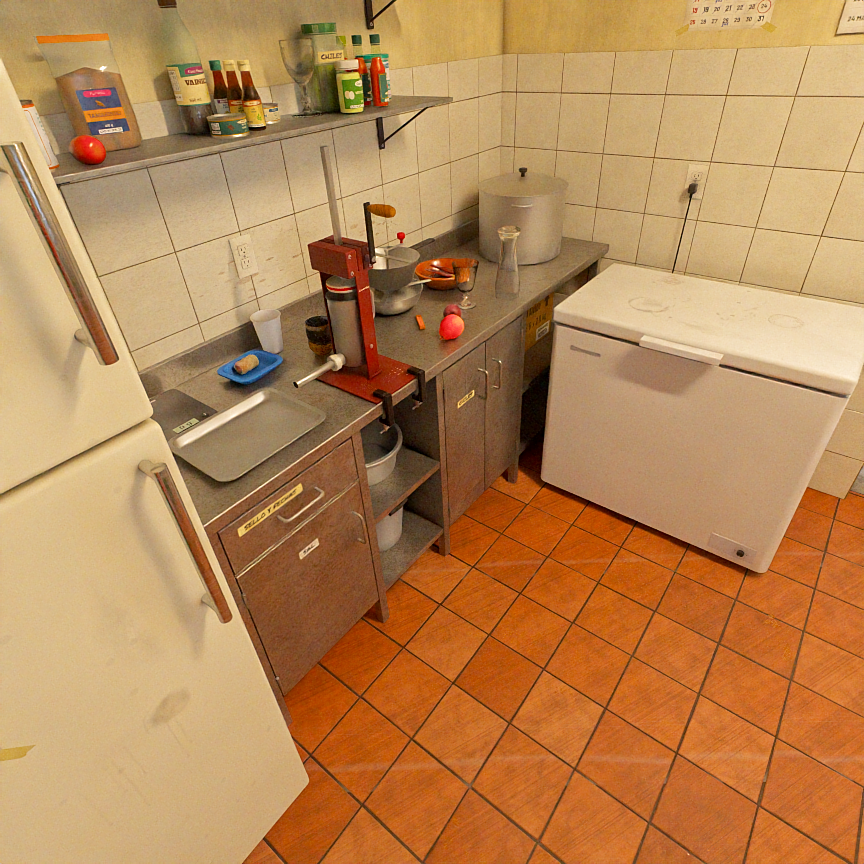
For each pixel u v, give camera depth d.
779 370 1.574
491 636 1.854
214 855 1.240
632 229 2.262
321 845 1.405
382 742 1.596
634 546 2.133
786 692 1.662
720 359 1.627
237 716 1.139
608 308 1.898
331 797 1.490
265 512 1.265
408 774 1.526
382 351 1.662
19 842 0.829
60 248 0.561
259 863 1.382
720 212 2.039
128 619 0.848
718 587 1.967
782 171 1.868
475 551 2.150
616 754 1.542
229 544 1.212
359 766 1.548
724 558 2.069
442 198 2.236
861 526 2.166
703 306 1.874
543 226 2.105
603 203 2.282
